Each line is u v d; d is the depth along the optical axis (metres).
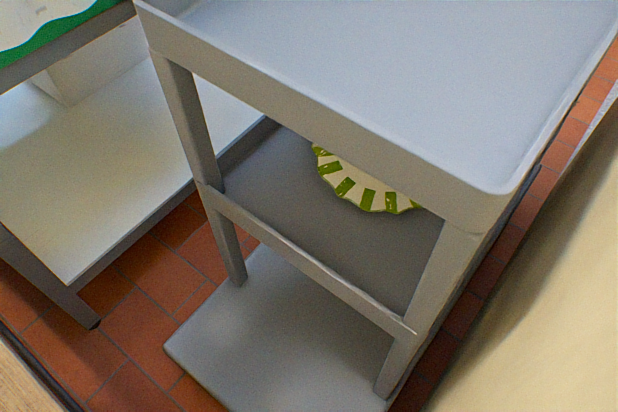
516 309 0.555
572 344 0.254
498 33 0.563
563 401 0.214
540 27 0.569
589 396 0.189
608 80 1.775
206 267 1.328
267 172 0.862
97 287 1.295
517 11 0.589
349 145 0.436
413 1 0.603
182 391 1.136
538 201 1.453
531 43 0.551
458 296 1.106
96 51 1.345
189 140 0.688
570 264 0.401
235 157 0.859
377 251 0.765
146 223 1.167
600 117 1.662
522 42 0.553
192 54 0.508
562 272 0.414
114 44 1.380
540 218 1.137
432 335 1.051
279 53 0.543
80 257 1.087
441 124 0.476
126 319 1.241
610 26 0.569
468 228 0.407
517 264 0.952
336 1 0.604
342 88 0.508
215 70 0.500
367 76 0.519
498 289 1.036
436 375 1.154
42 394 0.708
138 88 1.421
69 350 1.195
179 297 1.276
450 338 1.206
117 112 1.362
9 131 1.321
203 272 1.319
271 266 1.150
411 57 0.538
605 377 0.185
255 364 1.014
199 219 1.422
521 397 0.289
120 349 1.195
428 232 0.785
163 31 0.515
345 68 0.527
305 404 0.967
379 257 0.759
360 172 0.834
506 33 0.563
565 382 0.227
